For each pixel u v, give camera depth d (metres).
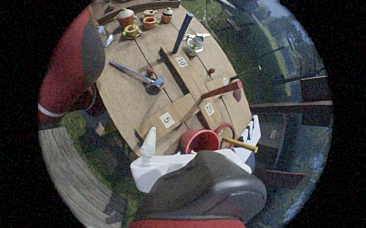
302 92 0.220
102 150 0.708
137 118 0.228
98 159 0.660
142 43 0.214
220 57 0.334
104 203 0.410
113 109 0.200
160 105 0.251
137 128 0.210
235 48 1.469
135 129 0.209
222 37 1.332
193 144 0.285
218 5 1.432
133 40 0.200
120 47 0.186
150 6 0.170
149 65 0.234
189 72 0.257
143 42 0.215
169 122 0.240
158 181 0.061
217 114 0.300
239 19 1.908
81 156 0.549
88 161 0.597
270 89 2.353
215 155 0.059
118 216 0.405
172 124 0.243
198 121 0.298
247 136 0.390
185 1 0.970
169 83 0.258
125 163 0.820
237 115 0.375
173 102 0.245
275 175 0.583
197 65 0.291
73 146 0.479
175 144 0.271
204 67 0.306
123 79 0.206
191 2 1.006
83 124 0.597
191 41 0.237
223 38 1.349
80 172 0.399
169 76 0.257
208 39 0.311
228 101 0.349
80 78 0.068
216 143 0.222
